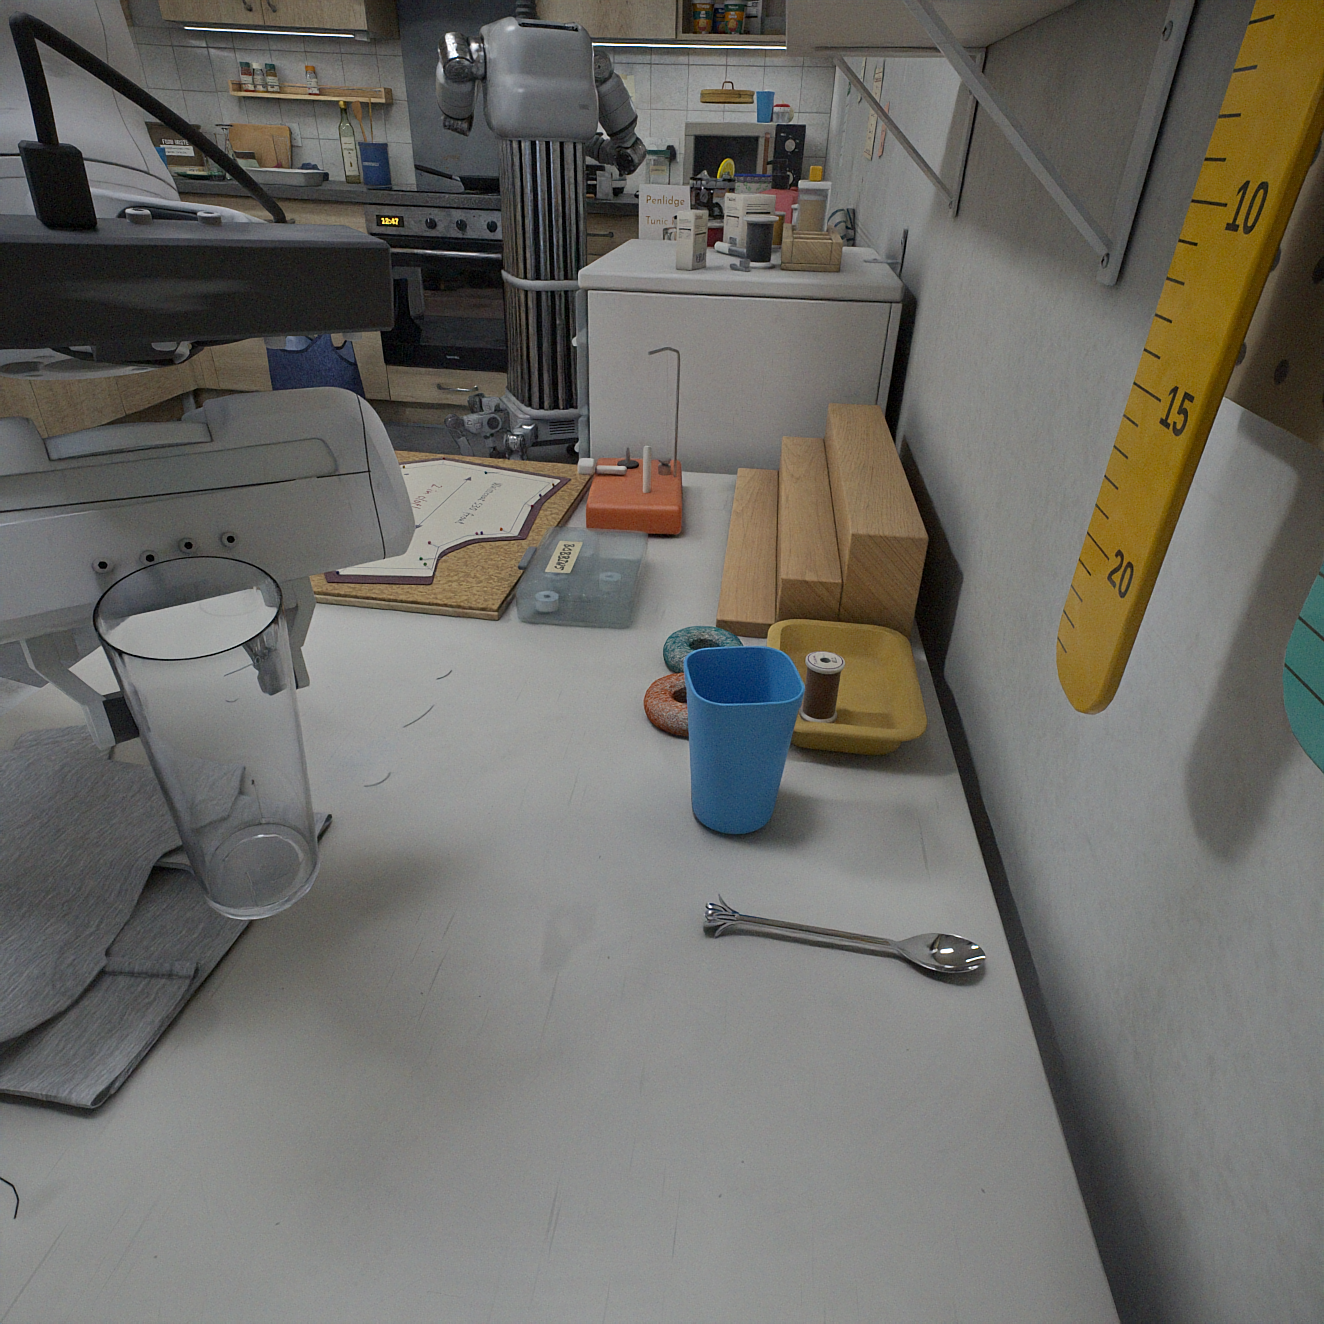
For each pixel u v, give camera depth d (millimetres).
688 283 1053
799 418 1113
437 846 518
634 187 3850
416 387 3803
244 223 270
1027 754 516
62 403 3196
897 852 524
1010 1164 367
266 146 3903
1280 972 274
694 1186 355
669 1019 420
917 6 404
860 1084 394
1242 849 297
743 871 507
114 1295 321
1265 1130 277
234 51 3798
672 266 1112
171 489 342
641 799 560
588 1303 319
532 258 2836
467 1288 323
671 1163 362
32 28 214
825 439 1046
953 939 459
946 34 408
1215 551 329
